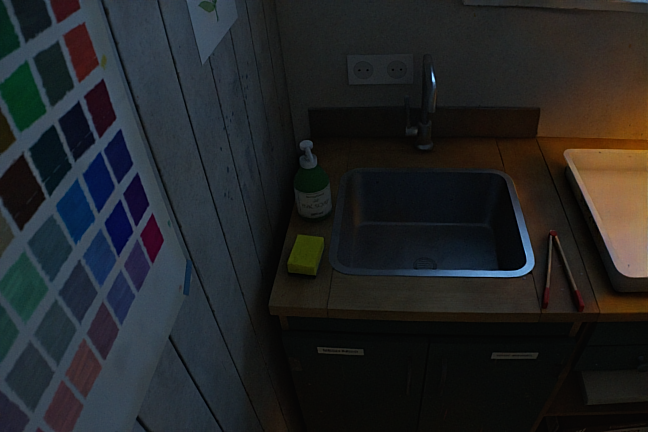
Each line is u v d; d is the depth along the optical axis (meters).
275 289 0.949
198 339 0.710
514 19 1.083
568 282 0.885
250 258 0.976
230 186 0.852
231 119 0.849
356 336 1.003
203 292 0.732
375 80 1.234
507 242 1.098
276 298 0.931
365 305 0.898
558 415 1.195
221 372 0.806
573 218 1.018
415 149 1.275
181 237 0.654
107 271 0.474
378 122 1.309
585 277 0.889
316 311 0.910
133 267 0.526
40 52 0.362
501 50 1.140
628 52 1.083
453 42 1.146
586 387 1.194
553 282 0.890
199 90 0.704
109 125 0.473
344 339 1.000
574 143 1.237
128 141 0.511
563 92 1.186
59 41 0.385
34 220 0.365
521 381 1.037
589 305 0.837
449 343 0.966
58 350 0.392
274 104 1.150
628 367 0.964
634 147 1.202
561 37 1.091
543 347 0.942
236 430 0.878
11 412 0.329
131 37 0.506
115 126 0.484
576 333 0.932
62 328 0.399
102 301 0.464
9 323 0.334
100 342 0.458
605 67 1.120
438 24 1.121
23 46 0.341
